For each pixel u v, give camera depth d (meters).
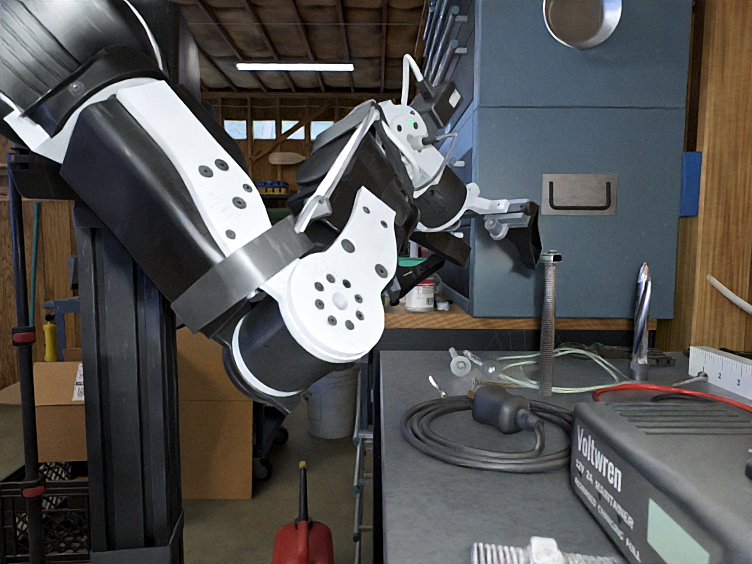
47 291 3.375
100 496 0.420
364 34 5.142
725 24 0.792
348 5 4.522
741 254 0.826
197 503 2.031
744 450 0.216
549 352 0.471
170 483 0.448
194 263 0.248
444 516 0.270
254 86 6.878
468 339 0.822
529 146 0.739
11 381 3.432
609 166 0.742
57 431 1.755
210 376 2.077
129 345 0.413
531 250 0.484
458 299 0.894
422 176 0.447
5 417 2.993
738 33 0.794
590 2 0.710
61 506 1.979
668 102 0.734
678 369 0.583
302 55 5.763
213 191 0.252
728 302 0.834
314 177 0.343
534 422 0.364
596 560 0.178
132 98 0.248
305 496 1.552
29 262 3.357
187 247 0.244
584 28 0.714
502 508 0.278
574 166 0.742
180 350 2.079
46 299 3.380
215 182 0.256
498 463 0.321
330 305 0.258
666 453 0.213
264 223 0.263
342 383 2.668
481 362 0.563
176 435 0.475
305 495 1.553
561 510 0.277
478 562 0.179
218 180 0.257
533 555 0.178
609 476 0.237
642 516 0.207
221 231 0.244
